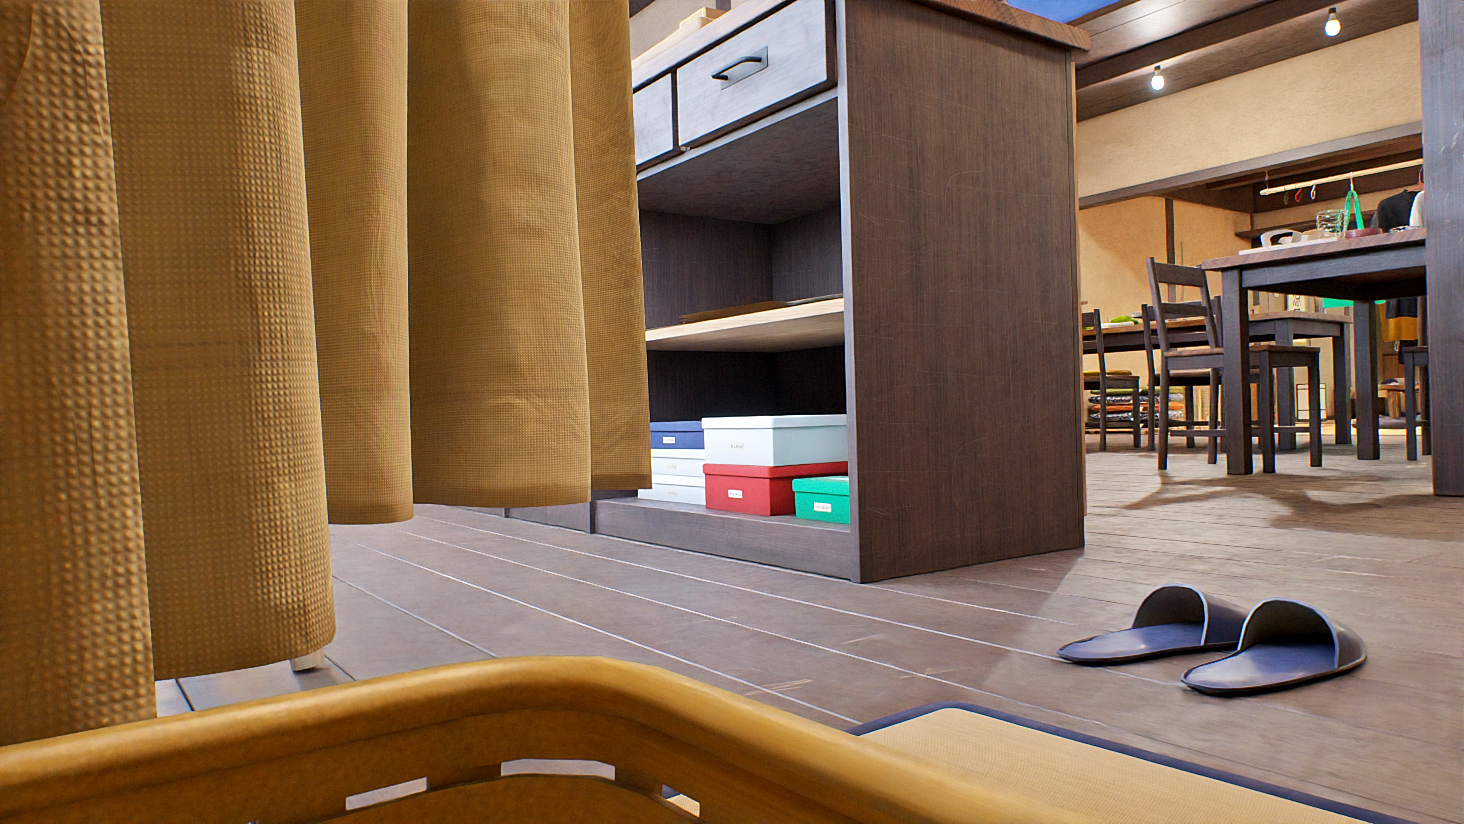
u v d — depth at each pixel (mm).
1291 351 3259
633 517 1894
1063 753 664
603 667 167
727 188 1928
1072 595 1233
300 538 237
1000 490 1527
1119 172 7323
